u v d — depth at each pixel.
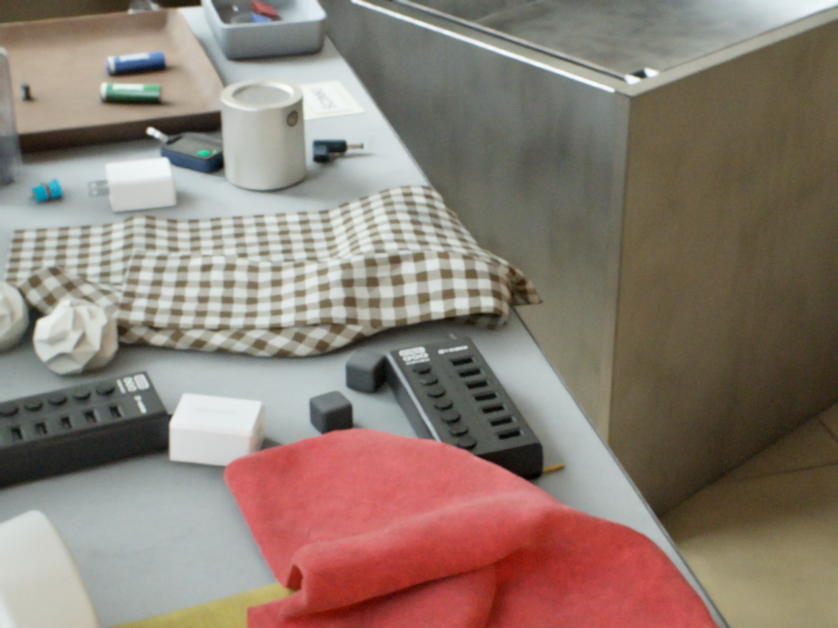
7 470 0.875
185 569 0.825
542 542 0.785
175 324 1.005
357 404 0.963
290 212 1.179
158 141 1.292
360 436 0.894
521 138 1.952
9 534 0.587
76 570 0.593
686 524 2.176
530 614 0.778
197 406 0.910
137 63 1.403
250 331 1.004
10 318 0.992
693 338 2.085
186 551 0.838
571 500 0.884
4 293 1.002
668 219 1.948
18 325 0.998
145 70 1.413
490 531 0.772
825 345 2.354
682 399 2.120
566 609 0.780
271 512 0.849
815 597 2.047
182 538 0.847
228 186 1.221
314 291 1.025
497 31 2.244
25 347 1.011
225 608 0.797
